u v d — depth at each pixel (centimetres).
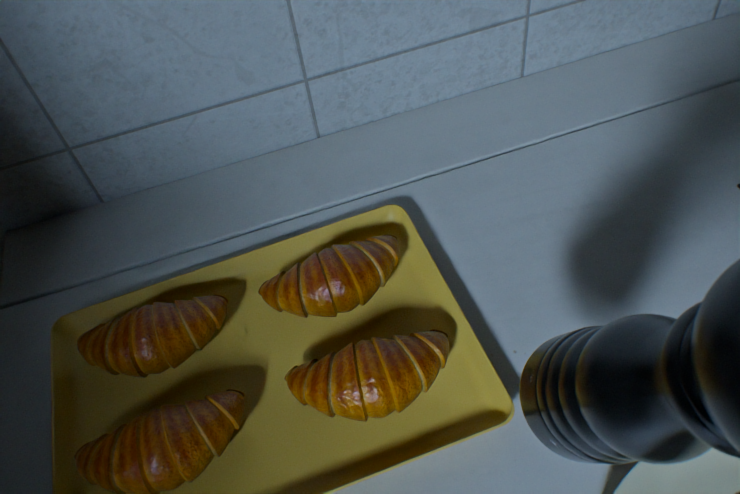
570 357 23.9
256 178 53.7
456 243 46.3
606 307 41.2
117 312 45.4
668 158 48.9
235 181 53.8
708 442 17.0
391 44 51.6
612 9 55.5
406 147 53.7
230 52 47.9
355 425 38.0
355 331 42.3
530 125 53.4
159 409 37.1
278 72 50.4
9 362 44.7
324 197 51.1
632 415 20.1
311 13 47.5
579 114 53.5
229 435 36.6
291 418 38.9
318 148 55.1
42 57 44.1
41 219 54.2
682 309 40.4
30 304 47.9
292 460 37.2
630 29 57.8
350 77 52.8
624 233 44.8
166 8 44.1
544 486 34.5
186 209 52.4
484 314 42.1
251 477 36.8
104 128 49.5
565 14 54.5
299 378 37.3
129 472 34.3
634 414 20.1
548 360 25.6
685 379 16.9
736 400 13.7
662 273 42.3
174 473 34.7
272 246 46.2
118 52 45.4
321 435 37.9
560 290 42.5
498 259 44.8
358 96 54.4
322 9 47.6
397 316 42.6
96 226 52.5
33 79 45.0
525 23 53.9
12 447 40.4
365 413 35.9
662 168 48.3
